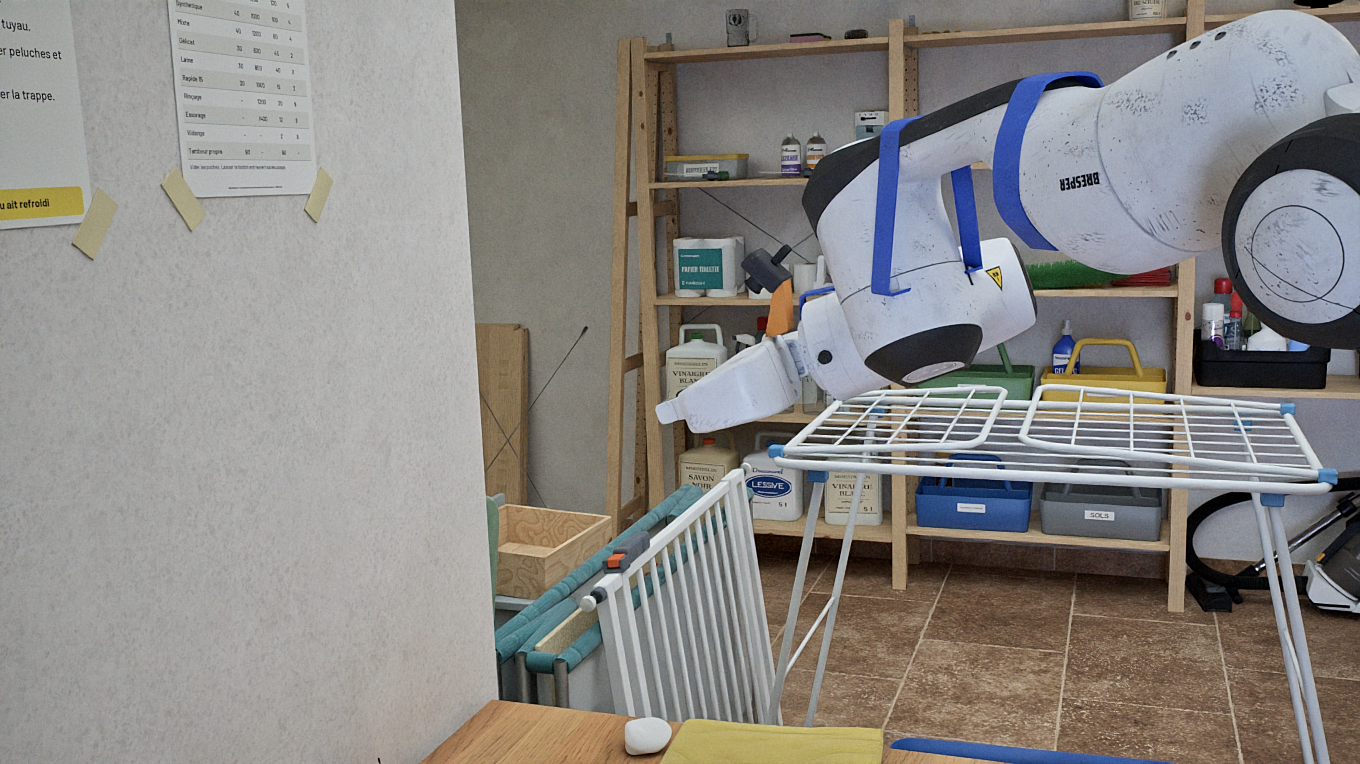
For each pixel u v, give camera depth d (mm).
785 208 4306
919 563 4326
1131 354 3844
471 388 1262
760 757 1122
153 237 844
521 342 4641
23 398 748
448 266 1213
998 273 946
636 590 2212
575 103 4496
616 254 4207
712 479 4328
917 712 3186
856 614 3873
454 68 1215
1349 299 532
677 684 2446
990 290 934
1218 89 626
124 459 824
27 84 744
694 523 2464
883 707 3222
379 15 1092
